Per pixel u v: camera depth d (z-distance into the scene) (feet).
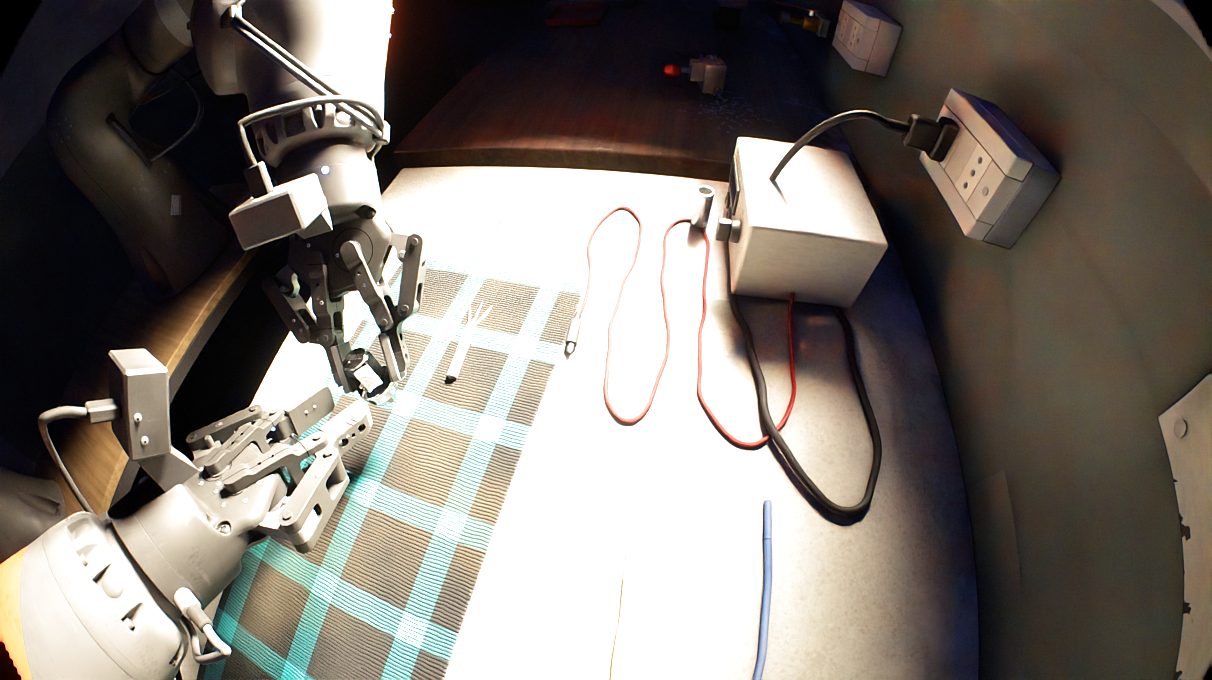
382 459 1.052
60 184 1.663
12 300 1.287
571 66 2.528
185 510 0.458
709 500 1.004
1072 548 0.550
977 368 1.008
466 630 0.834
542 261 1.460
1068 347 0.664
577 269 1.435
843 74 2.008
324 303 0.861
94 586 0.262
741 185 1.262
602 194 1.673
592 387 1.184
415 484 1.017
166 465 0.448
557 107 2.150
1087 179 0.569
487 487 1.017
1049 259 0.728
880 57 1.459
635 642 0.826
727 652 0.805
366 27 0.727
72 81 0.616
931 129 0.899
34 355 1.645
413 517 0.969
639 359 1.233
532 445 1.090
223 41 0.543
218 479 0.589
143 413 0.391
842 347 1.248
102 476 1.074
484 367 1.211
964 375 1.066
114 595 0.291
